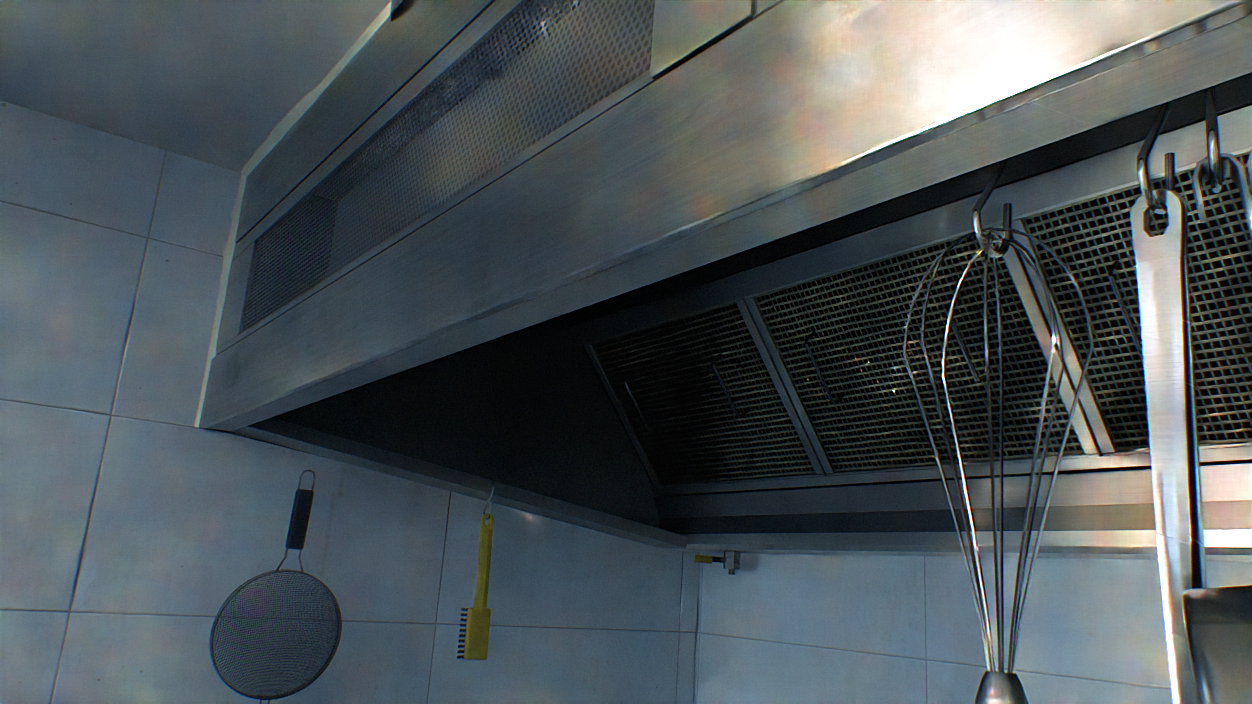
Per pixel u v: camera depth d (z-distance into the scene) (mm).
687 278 1690
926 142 430
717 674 2006
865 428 1556
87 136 1485
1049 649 1441
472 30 899
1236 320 1095
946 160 445
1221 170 345
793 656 1847
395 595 1674
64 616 1363
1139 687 1327
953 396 1405
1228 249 1058
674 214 561
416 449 1738
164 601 1446
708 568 2097
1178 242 364
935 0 428
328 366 1036
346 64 1241
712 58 562
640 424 1991
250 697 1440
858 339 1482
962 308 1336
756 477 1810
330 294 1084
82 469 1406
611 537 1986
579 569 1923
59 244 1436
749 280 1575
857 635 1734
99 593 1394
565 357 1981
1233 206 1052
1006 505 1403
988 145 428
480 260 770
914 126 423
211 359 1538
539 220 700
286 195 1369
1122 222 1123
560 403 1954
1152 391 361
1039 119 403
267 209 1442
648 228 580
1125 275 1159
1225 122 997
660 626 2028
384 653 1645
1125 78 368
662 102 596
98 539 1405
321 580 1598
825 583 1820
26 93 1394
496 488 1720
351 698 1597
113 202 1493
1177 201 367
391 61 1084
